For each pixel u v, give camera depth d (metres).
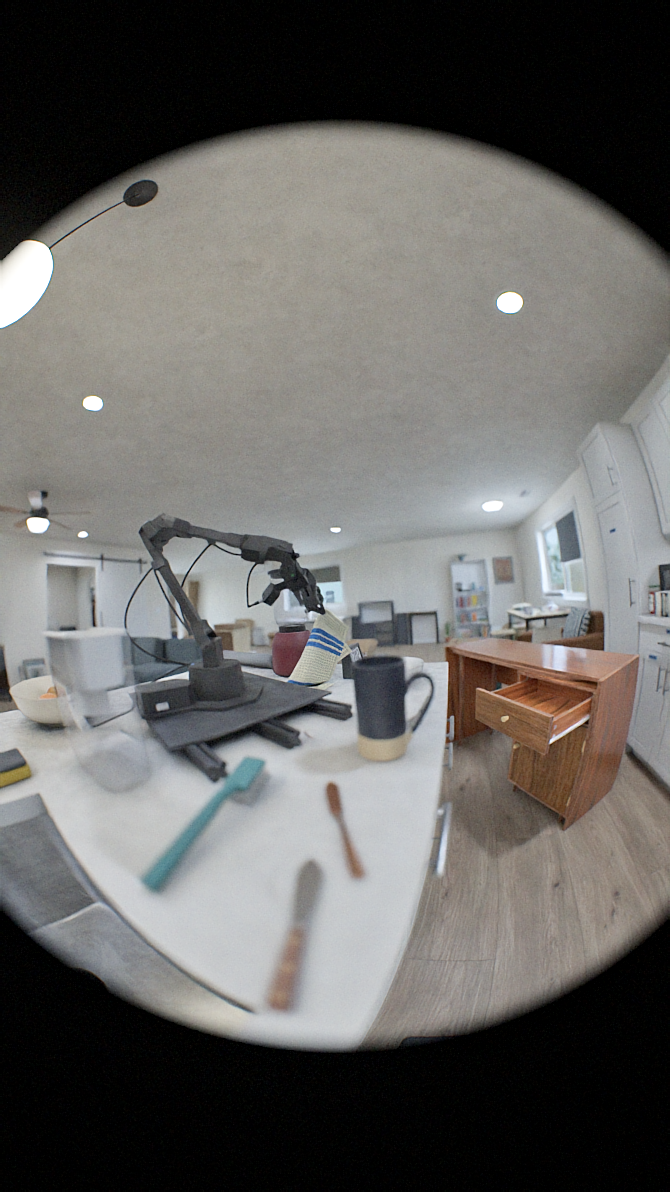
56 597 4.752
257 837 0.209
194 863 0.155
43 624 2.792
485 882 0.570
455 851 0.796
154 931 0.061
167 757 0.358
